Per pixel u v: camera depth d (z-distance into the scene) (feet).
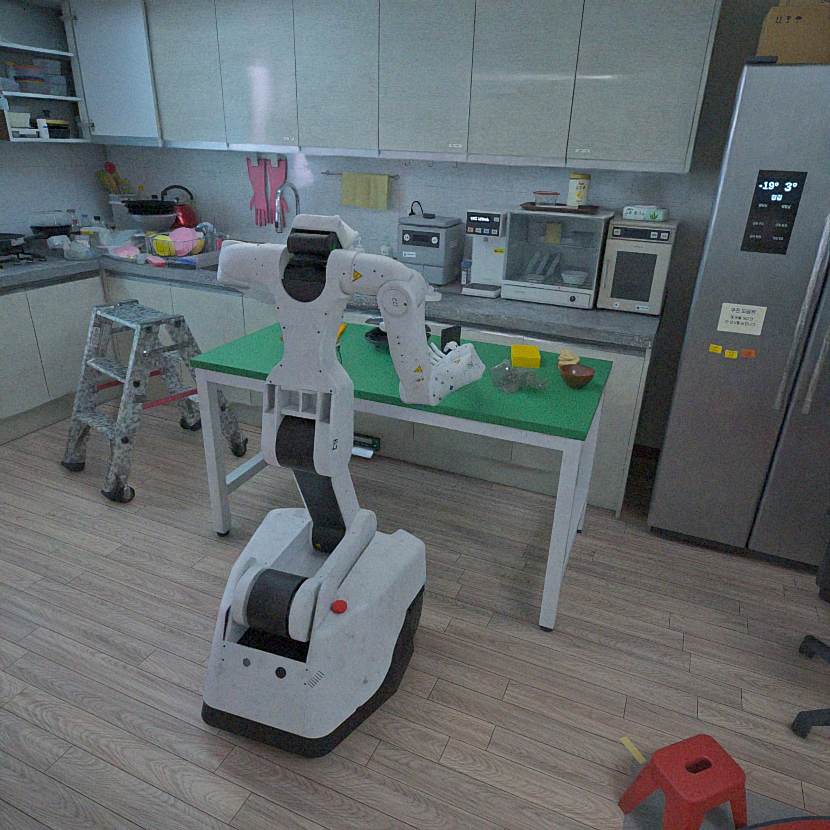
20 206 11.774
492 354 7.958
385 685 5.764
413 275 4.810
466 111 9.050
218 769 5.322
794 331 7.067
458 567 7.967
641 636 6.955
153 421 11.640
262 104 10.276
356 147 9.904
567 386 6.993
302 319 4.951
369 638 5.524
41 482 9.505
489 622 7.072
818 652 6.520
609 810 5.114
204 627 6.842
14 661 6.314
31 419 10.976
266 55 9.944
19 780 5.169
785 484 7.709
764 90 6.387
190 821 4.912
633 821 5.036
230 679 5.363
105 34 10.816
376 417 10.221
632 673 6.460
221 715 5.439
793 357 6.993
